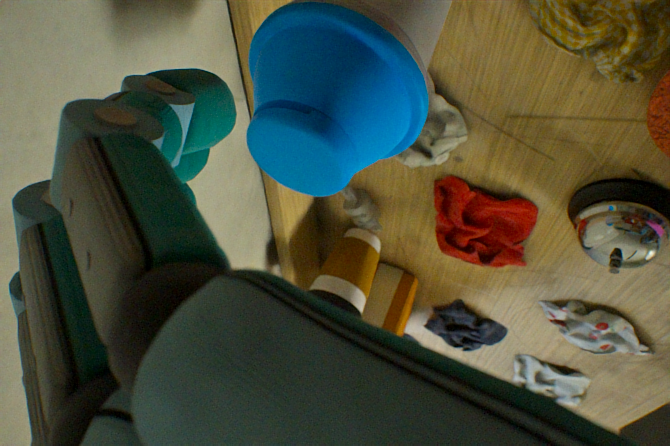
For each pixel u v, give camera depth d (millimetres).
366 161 271
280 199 525
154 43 299
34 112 238
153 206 62
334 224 663
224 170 431
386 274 682
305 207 611
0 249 245
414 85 258
